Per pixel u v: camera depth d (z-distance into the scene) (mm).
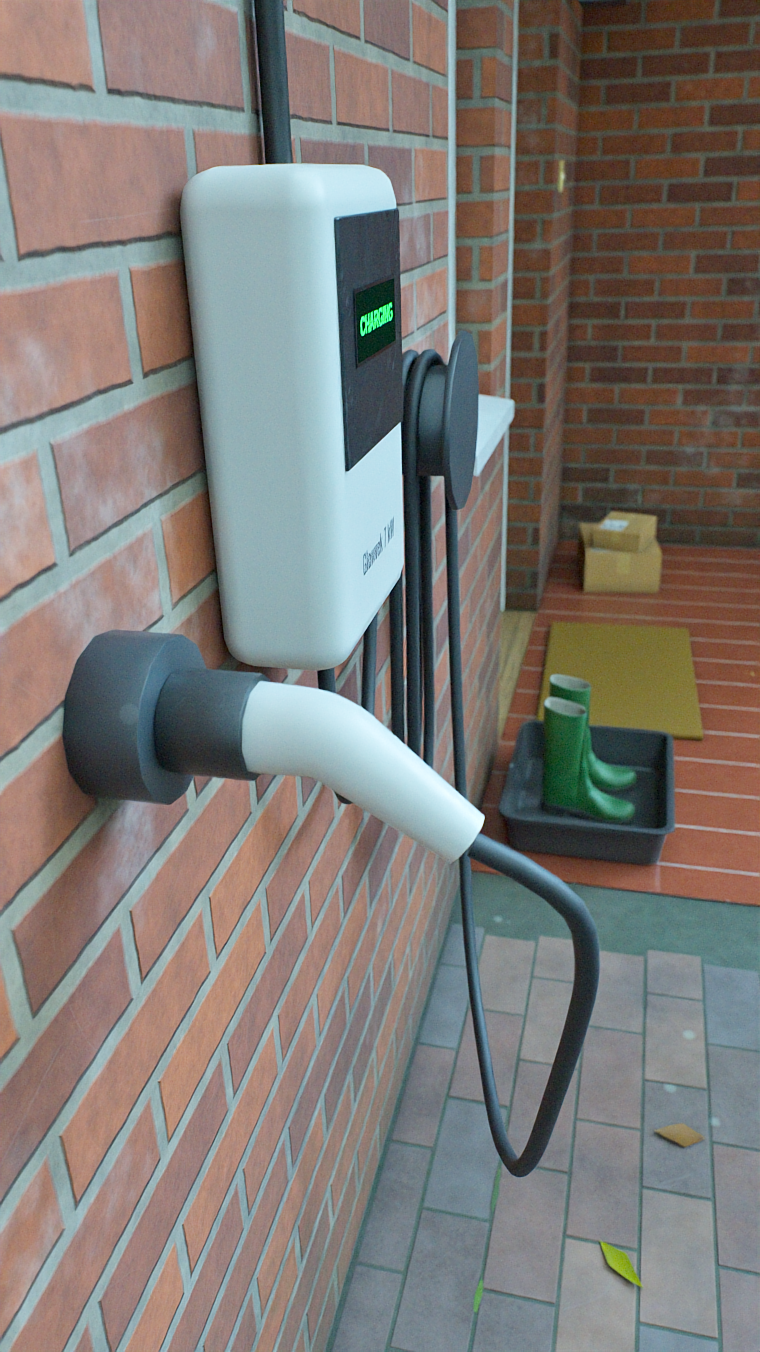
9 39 474
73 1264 627
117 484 605
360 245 690
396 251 787
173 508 680
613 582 3539
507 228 2072
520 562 3370
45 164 509
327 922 1140
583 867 2155
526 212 2921
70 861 586
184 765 582
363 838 1275
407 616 1140
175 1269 787
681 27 3294
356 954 1287
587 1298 1336
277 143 764
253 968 909
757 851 2187
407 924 1605
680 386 3756
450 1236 1419
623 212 3559
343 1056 1262
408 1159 1534
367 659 1105
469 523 1893
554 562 3848
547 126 2817
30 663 531
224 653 786
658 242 3573
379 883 1384
